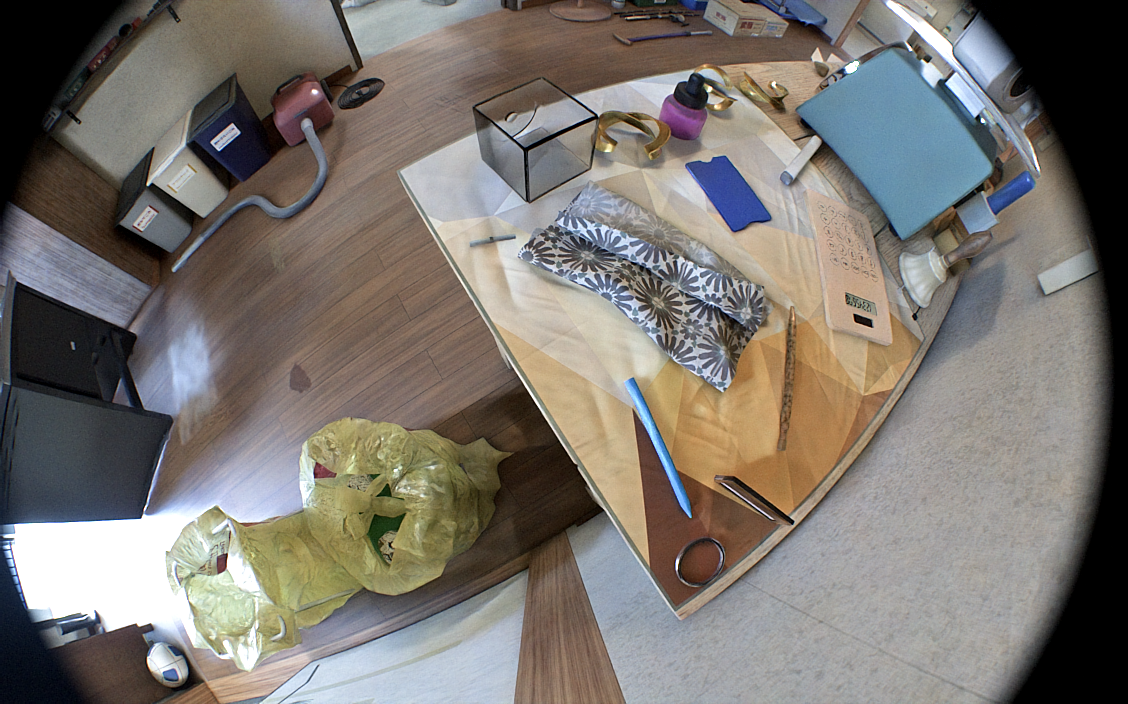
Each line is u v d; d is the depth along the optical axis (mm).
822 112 335
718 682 183
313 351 1095
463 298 1128
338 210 1193
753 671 172
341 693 529
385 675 577
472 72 1341
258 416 1052
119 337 961
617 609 396
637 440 305
